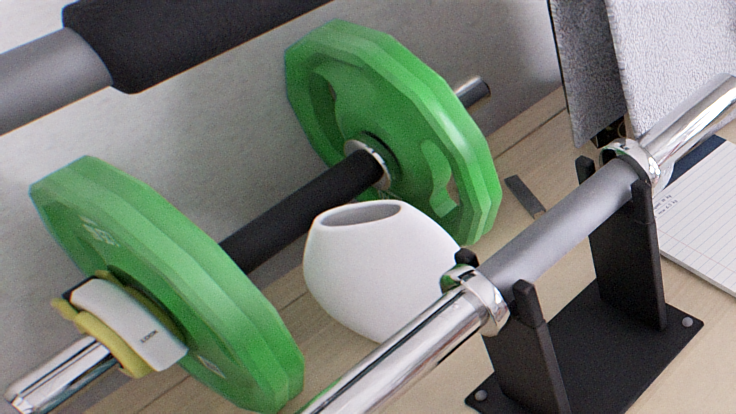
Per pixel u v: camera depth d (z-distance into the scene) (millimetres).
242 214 651
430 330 421
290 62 597
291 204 560
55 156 526
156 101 564
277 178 664
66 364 464
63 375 461
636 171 519
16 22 483
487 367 584
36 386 453
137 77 344
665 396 562
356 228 516
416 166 601
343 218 538
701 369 578
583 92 662
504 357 514
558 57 765
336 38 554
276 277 699
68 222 500
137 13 340
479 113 824
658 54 637
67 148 530
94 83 338
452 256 555
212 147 610
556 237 475
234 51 596
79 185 443
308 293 641
